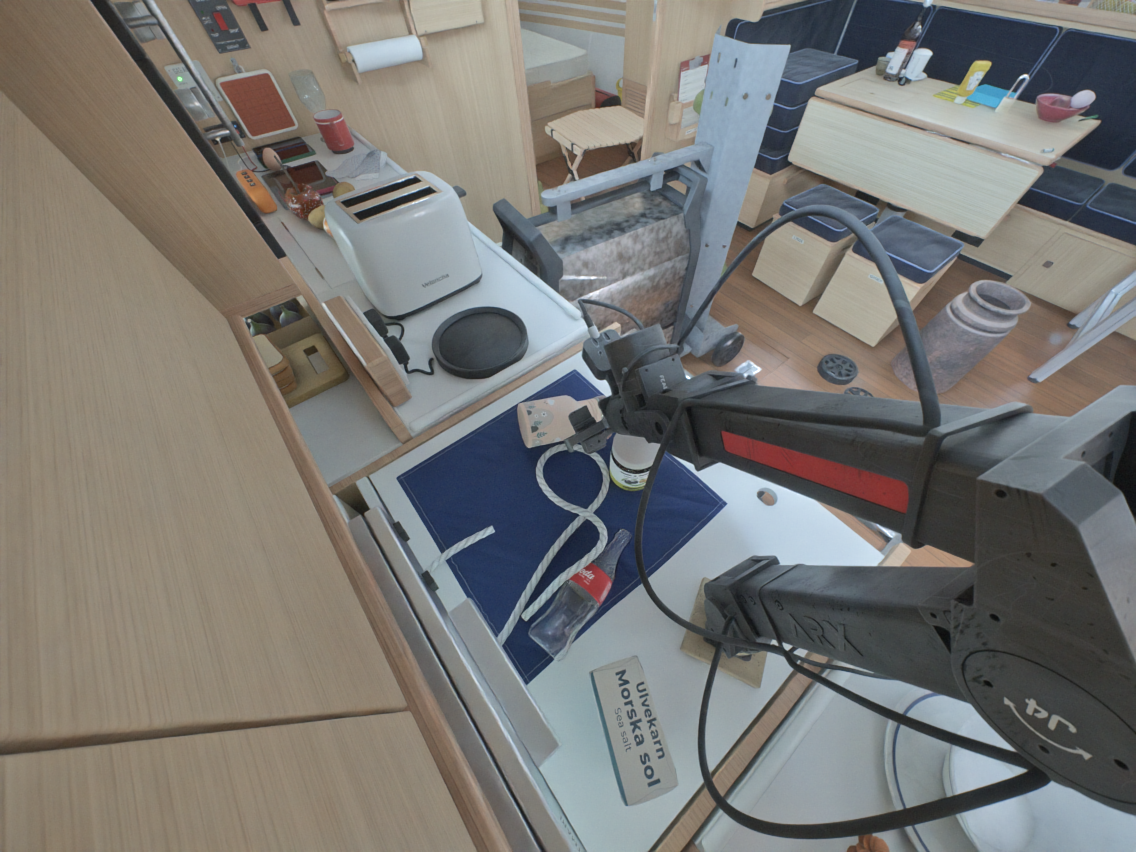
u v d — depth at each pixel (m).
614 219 1.236
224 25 1.069
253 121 1.214
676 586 0.511
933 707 0.430
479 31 1.440
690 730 0.428
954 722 0.425
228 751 0.127
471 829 0.239
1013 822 0.376
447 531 0.553
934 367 1.746
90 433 0.160
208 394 0.291
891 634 0.204
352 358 0.685
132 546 0.144
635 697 0.320
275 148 1.235
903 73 2.121
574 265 1.156
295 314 0.743
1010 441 0.141
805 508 0.570
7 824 0.076
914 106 1.879
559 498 0.569
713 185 1.331
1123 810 0.123
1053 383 1.885
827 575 0.277
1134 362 1.959
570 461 0.614
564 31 3.684
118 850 0.088
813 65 2.158
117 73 0.336
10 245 0.190
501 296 0.840
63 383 0.164
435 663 0.321
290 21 1.147
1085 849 0.346
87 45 0.319
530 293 0.845
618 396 0.455
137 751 0.104
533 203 2.023
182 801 0.106
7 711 0.086
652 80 2.004
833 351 2.010
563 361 0.742
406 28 1.312
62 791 0.086
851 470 0.187
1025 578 0.122
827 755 0.416
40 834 0.079
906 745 0.413
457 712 0.303
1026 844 0.367
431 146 1.580
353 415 0.660
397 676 0.283
